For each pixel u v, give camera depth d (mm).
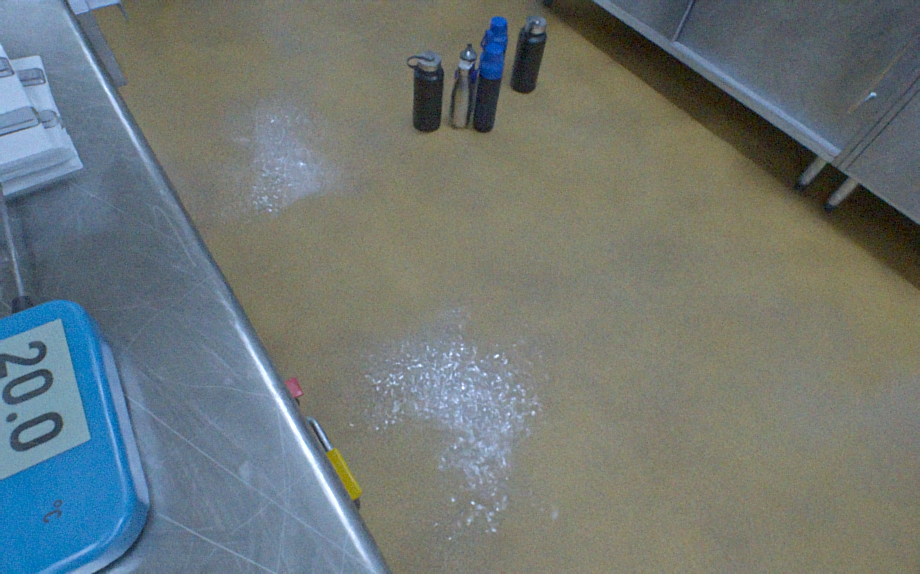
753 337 1339
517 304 1352
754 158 1713
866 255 1513
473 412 1188
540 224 1505
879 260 1505
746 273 1451
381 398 1193
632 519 1082
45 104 295
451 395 1207
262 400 239
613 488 1114
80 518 190
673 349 1306
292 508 215
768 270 1461
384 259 1405
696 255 1476
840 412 1240
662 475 1135
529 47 1688
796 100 1515
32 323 231
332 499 218
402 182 1563
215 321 260
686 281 1424
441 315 1321
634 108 1819
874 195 1651
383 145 1645
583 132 1734
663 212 1558
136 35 1882
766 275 1451
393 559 1017
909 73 1277
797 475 1152
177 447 226
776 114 1553
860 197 1642
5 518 189
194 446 226
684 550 1056
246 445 228
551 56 1959
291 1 2060
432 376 1230
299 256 1395
